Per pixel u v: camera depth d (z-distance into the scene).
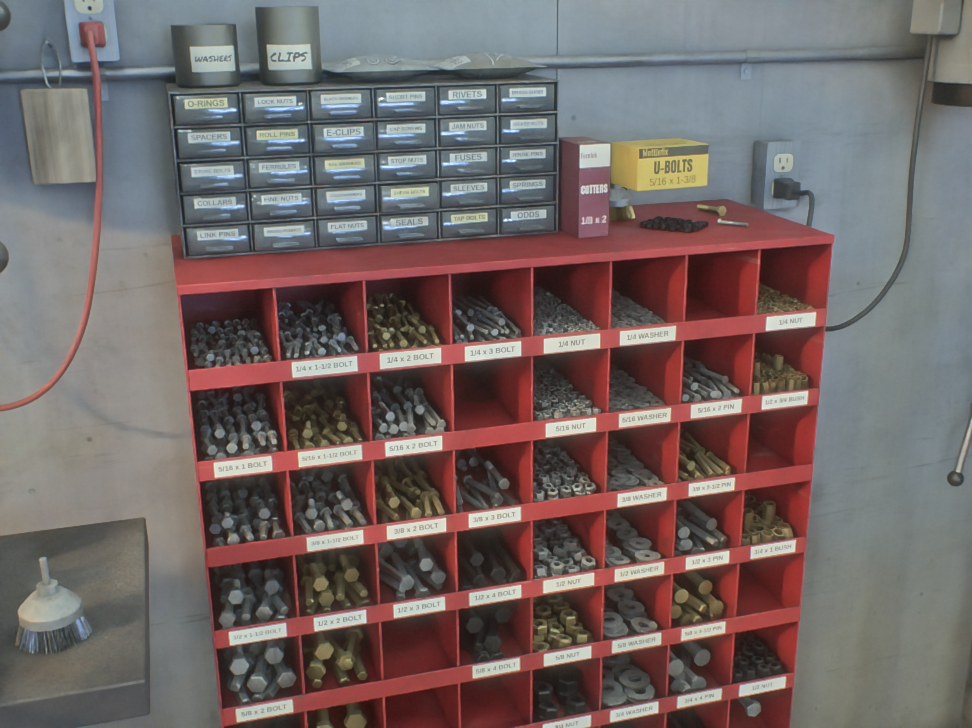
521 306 1.443
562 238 1.492
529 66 1.474
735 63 1.710
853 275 1.889
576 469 1.555
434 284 1.439
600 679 1.615
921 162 1.860
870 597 2.119
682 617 1.654
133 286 1.550
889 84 1.798
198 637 1.739
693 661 1.784
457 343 1.406
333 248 1.442
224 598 1.467
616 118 1.681
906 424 2.019
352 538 1.426
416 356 1.376
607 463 1.633
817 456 1.982
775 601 1.733
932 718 2.267
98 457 1.608
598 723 1.633
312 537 1.409
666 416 1.507
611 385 1.610
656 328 1.462
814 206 1.662
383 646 1.623
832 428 1.973
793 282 1.603
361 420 1.450
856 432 1.991
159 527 1.666
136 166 1.503
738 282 1.538
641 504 1.539
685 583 1.789
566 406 1.504
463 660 1.587
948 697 2.262
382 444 1.399
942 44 1.675
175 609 1.714
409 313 1.542
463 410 1.557
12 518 1.598
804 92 1.759
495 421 1.516
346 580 1.517
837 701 2.176
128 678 0.945
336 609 1.499
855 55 1.744
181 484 1.656
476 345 1.395
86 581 1.104
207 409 1.469
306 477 1.567
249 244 1.441
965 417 2.054
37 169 1.426
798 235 1.495
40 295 1.517
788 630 1.716
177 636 1.728
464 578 1.543
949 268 1.942
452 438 1.425
